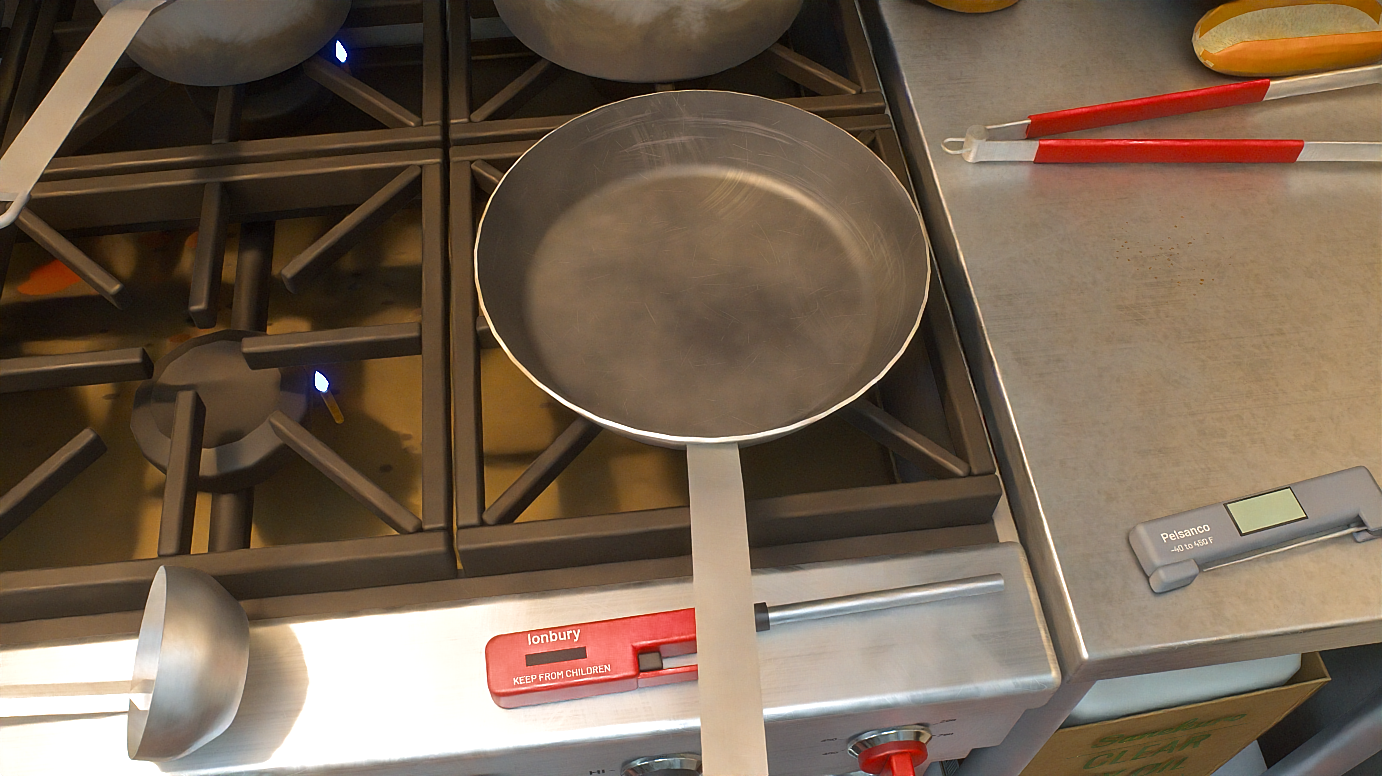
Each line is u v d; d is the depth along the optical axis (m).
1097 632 0.640
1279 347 0.746
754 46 0.831
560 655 0.604
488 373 0.926
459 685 0.618
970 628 0.640
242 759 0.594
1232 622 0.644
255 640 0.628
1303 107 0.867
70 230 0.803
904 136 0.879
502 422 0.902
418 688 0.616
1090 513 0.679
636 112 0.752
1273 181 0.825
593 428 0.682
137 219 0.792
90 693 0.600
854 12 0.874
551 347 0.700
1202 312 0.760
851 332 0.710
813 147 0.750
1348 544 0.671
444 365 0.698
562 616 0.640
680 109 0.757
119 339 0.937
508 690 0.594
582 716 0.610
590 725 0.608
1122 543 0.669
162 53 0.791
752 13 0.804
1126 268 0.779
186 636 0.544
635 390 0.685
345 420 0.900
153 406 0.733
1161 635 0.639
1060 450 0.702
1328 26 0.892
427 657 0.626
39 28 0.852
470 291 0.726
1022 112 0.856
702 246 0.744
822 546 0.676
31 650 0.622
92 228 0.804
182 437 0.666
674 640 0.611
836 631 0.638
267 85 0.896
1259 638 0.642
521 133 0.803
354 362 0.929
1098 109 0.829
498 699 0.599
